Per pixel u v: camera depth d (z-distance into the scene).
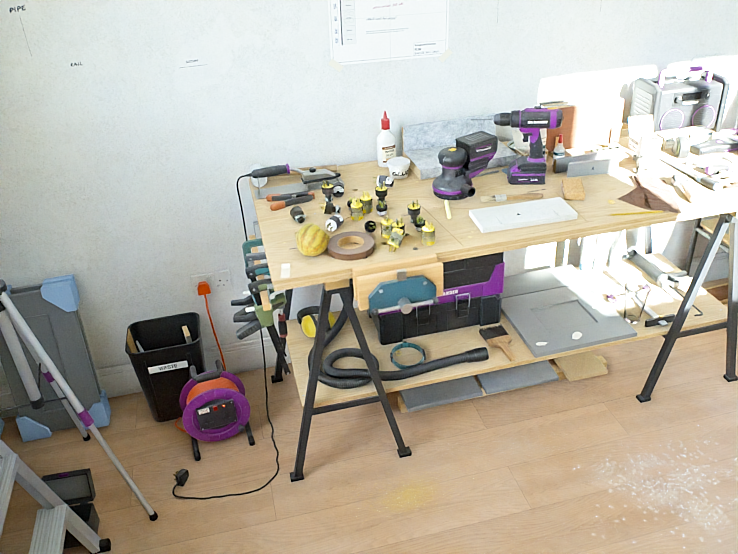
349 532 2.156
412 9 2.292
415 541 2.115
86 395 2.570
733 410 2.515
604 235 2.728
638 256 2.877
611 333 2.435
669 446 2.385
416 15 2.305
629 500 2.199
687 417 2.499
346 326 2.593
